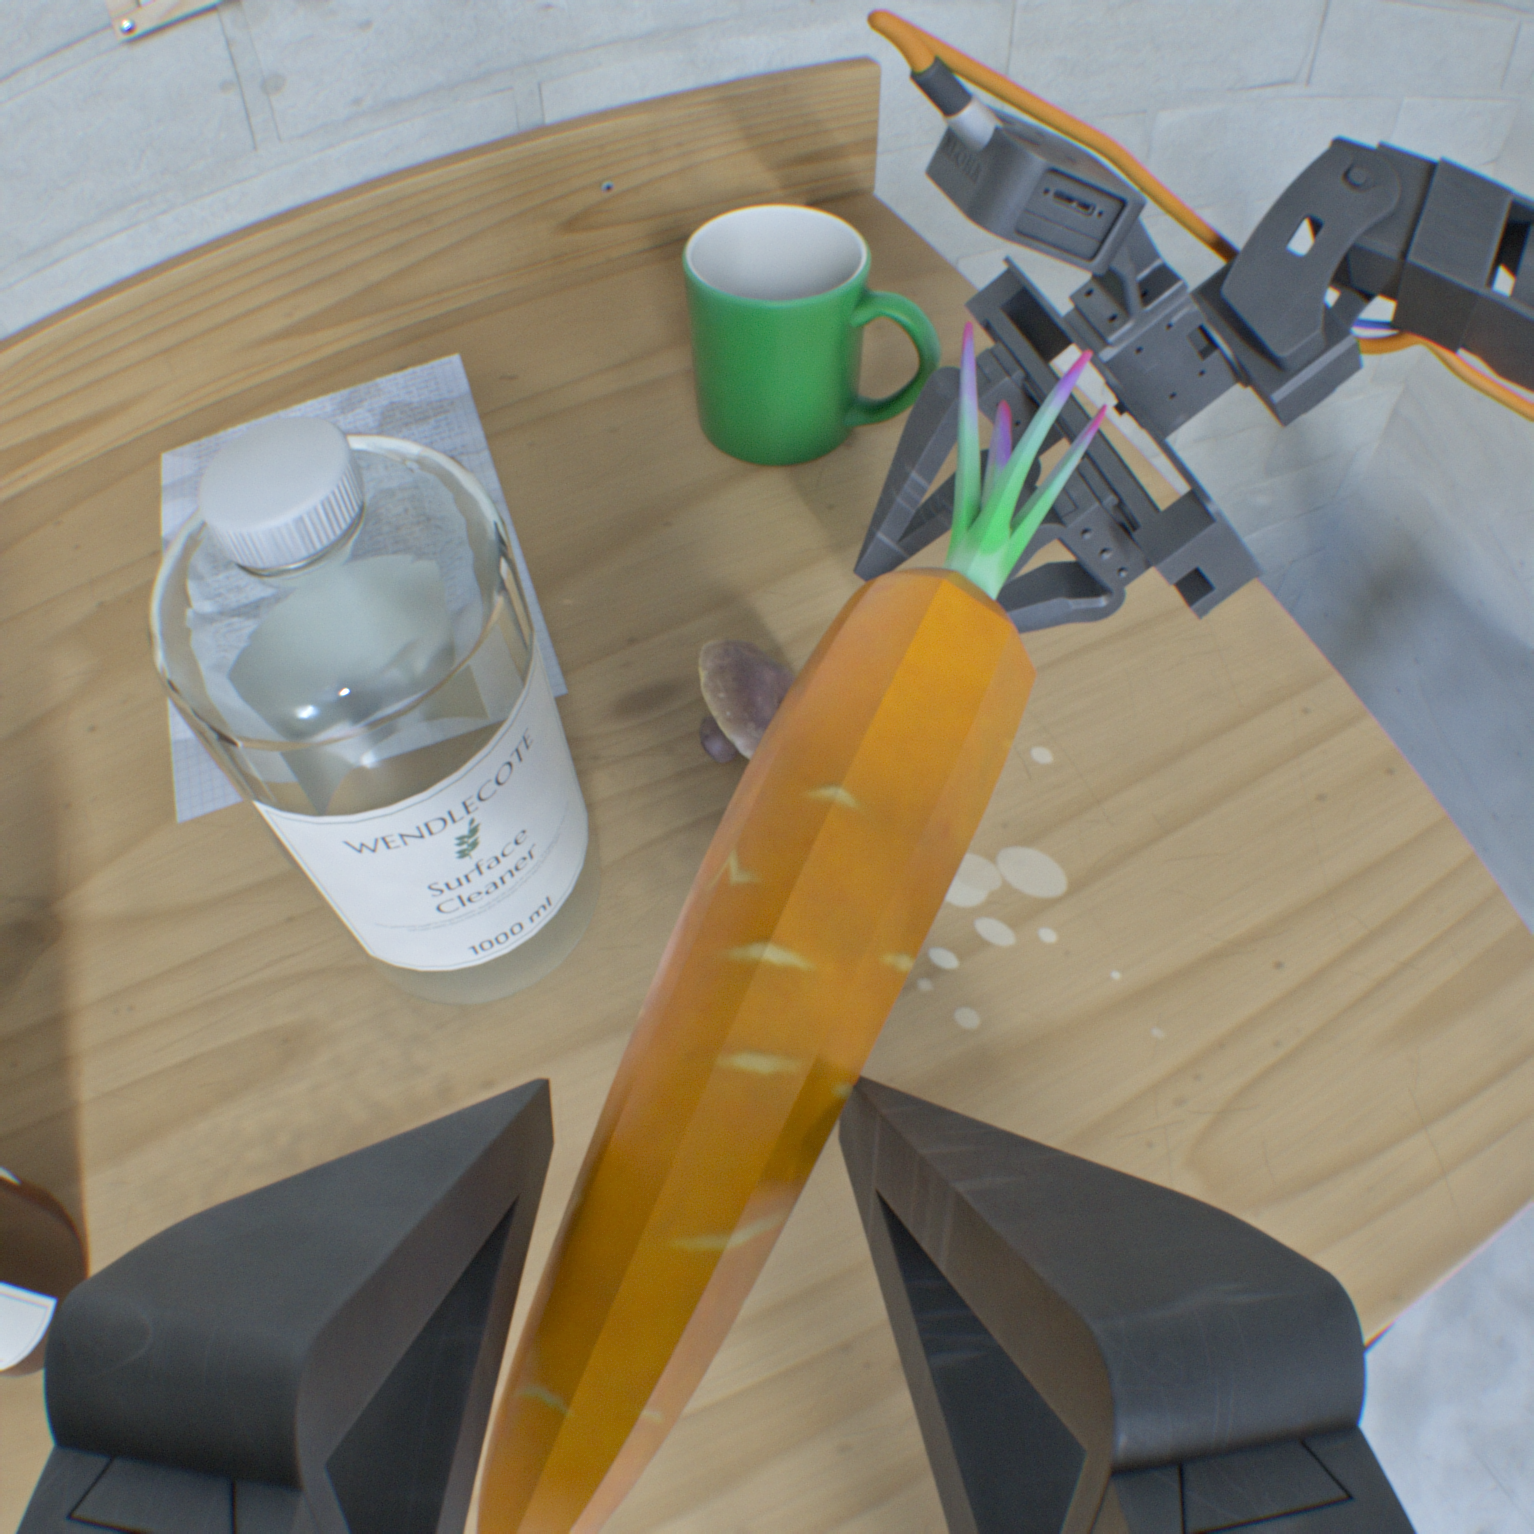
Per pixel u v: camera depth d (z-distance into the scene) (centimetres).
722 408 49.1
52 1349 6.2
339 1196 9.2
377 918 32.1
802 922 13.0
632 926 40.4
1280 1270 7.3
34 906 40.8
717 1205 12.1
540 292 59.2
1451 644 125.6
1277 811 42.3
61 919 40.6
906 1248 11.8
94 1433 6.0
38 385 48.6
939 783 13.9
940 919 40.3
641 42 51.9
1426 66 72.5
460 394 54.8
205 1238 7.9
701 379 48.9
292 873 41.5
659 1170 12.1
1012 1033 38.2
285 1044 38.1
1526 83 77.6
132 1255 7.3
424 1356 10.4
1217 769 43.3
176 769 43.9
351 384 55.8
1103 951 39.6
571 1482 11.1
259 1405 6.2
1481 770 128.3
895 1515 30.5
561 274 59.8
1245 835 41.8
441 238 54.4
